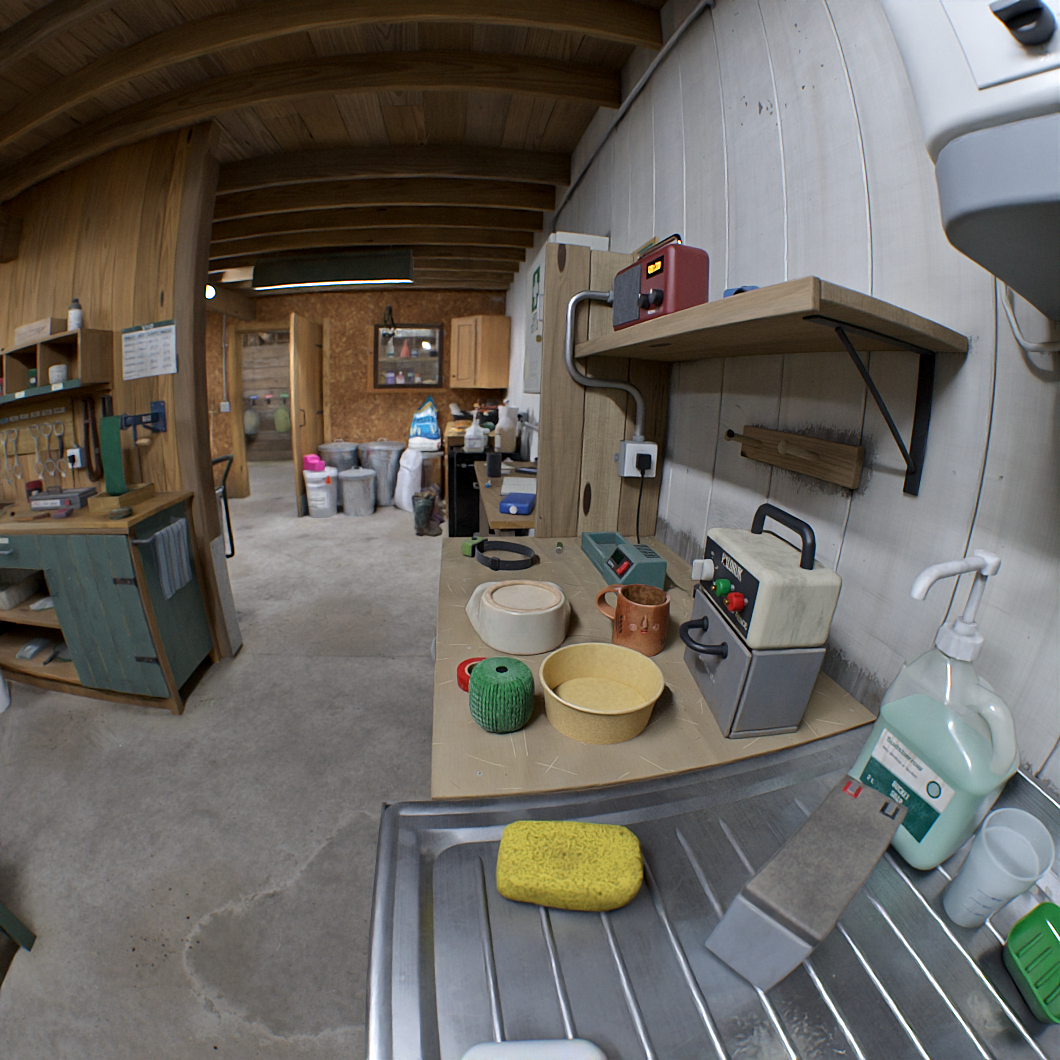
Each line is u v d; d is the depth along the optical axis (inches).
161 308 59.06
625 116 49.03
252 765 54.05
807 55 17.27
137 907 28.09
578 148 72.44
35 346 49.35
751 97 24.53
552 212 97.31
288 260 118.40
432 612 104.29
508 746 19.15
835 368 23.14
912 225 15.48
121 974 19.24
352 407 200.57
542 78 46.98
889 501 19.95
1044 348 9.61
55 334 48.20
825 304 13.09
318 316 185.93
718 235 33.55
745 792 15.39
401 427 206.84
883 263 18.09
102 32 16.93
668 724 20.63
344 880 39.74
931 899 8.72
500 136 70.72
